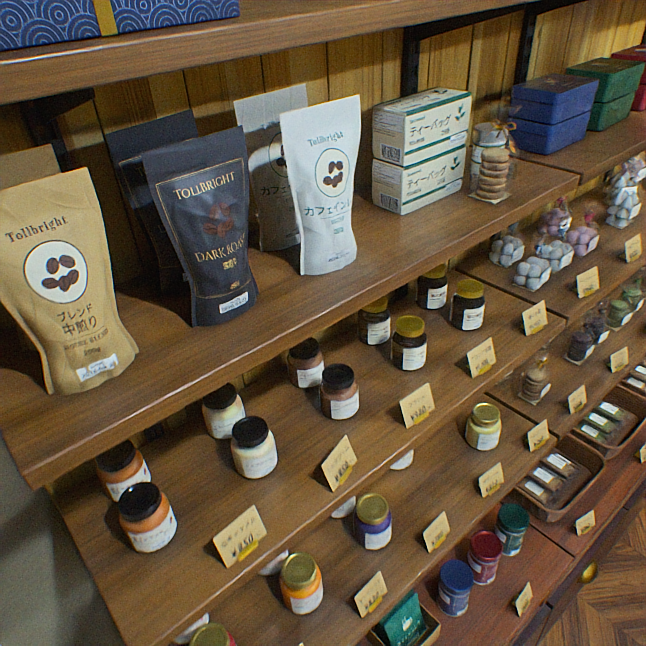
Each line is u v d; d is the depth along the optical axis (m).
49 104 0.465
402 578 0.887
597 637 1.634
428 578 1.214
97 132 0.563
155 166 0.452
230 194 0.507
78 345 0.454
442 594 1.121
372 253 0.665
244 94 0.656
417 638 1.105
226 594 0.608
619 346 1.341
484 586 1.192
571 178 0.827
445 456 1.089
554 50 1.062
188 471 0.736
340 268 0.638
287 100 0.616
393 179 0.730
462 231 0.701
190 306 0.589
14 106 0.504
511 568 1.223
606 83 0.952
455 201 0.780
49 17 0.340
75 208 0.426
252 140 0.601
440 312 1.012
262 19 0.403
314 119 0.542
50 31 0.344
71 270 0.430
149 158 0.445
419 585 1.202
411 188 0.735
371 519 0.885
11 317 0.587
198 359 0.512
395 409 0.811
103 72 0.344
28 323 0.439
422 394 0.787
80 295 0.438
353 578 0.892
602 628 1.654
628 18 1.202
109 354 0.482
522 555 1.246
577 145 0.948
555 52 1.067
